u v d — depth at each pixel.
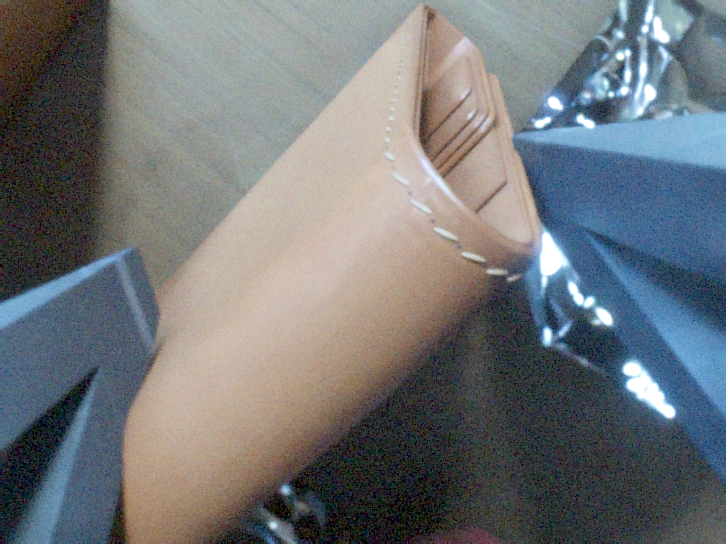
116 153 0.161
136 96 0.158
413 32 0.118
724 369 0.060
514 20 0.144
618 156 0.064
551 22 0.143
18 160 0.165
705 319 0.065
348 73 0.151
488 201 0.089
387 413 0.163
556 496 0.161
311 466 0.169
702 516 0.157
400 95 0.087
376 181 0.071
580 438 0.158
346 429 0.074
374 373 0.070
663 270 0.071
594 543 0.162
